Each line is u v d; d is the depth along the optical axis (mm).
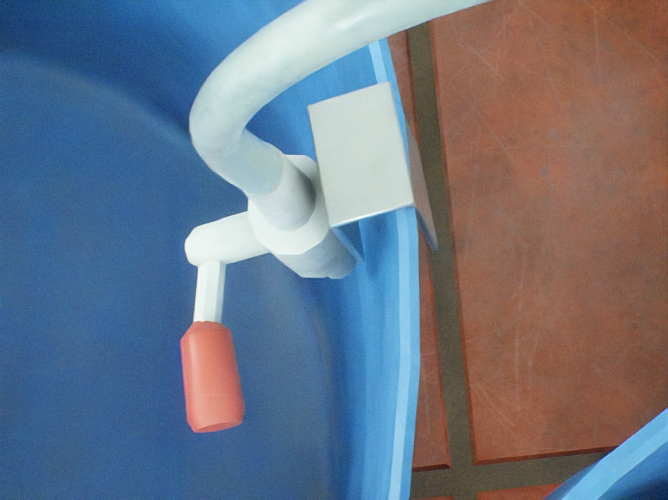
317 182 350
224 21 567
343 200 324
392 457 315
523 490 765
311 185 346
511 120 814
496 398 777
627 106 815
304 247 349
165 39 671
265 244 352
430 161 810
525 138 811
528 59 822
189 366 360
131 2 658
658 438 277
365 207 322
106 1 679
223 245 366
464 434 774
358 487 506
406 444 314
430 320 786
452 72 821
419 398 776
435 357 781
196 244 367
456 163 808
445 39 825
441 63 822
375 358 410
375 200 322
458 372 782
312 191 344
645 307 787
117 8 679
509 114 815
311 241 349
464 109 815
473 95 817
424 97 819
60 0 707
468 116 814
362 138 326
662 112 814
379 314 392
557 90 818
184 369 364
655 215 799
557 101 816
